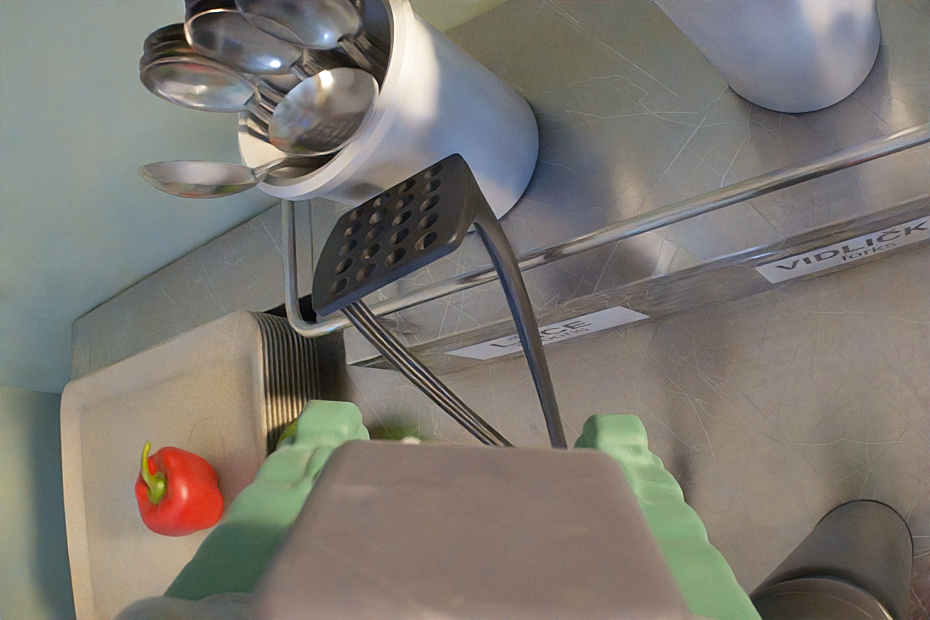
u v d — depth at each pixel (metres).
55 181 0.561
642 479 0.155
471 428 0.325
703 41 0.255
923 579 0.294
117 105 0.471
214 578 0.105
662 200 0.332
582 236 0.297
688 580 0.110
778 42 0.227
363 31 0.297
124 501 0.728
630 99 0.350
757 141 0.305
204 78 0.308
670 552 0.120
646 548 0.053
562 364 0.461
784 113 0.297
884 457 0.324
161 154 0.553
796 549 0.243
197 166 0.308
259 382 0.567
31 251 0.699
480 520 0.057
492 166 0.354
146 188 0.607
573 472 0.068
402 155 0.307
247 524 0.127
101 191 0.596
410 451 0.073
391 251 0.270
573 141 0.369
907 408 0.320
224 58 0.292
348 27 0.278
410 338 0.418
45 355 1.148
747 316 0.388
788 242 0.295
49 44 0.385
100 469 0.775
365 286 0.264
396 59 0.277
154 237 0.717
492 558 0.051
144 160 0.557
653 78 0.343
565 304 0.359
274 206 0.679
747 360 0.385
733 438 0.383
